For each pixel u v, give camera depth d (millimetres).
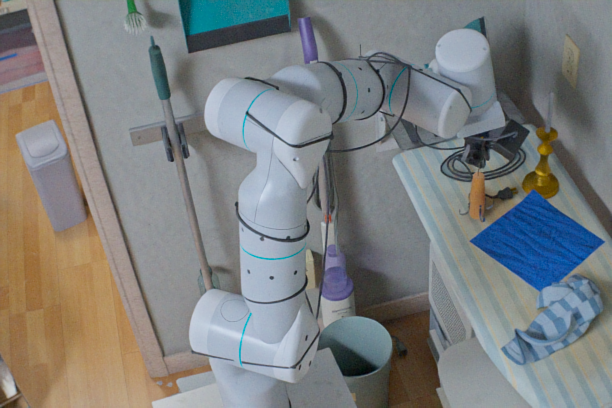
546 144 1957
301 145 1281
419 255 2790
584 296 1717
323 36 2164
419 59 2282
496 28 2273
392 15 2171
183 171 2225
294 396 1881
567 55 2060
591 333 1739
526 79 2368
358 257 2725
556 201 2014
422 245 2763
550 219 1974
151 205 2385
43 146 3153
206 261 2440
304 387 1895
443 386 2144
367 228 2651
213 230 2502
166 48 2076
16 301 3134
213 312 1515
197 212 2443
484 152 1871
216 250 2557
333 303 2585
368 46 2216
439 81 1567
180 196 2390
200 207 2434
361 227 2642
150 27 2027
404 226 2685
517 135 1731
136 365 2895
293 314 1452
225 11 2013
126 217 2391
